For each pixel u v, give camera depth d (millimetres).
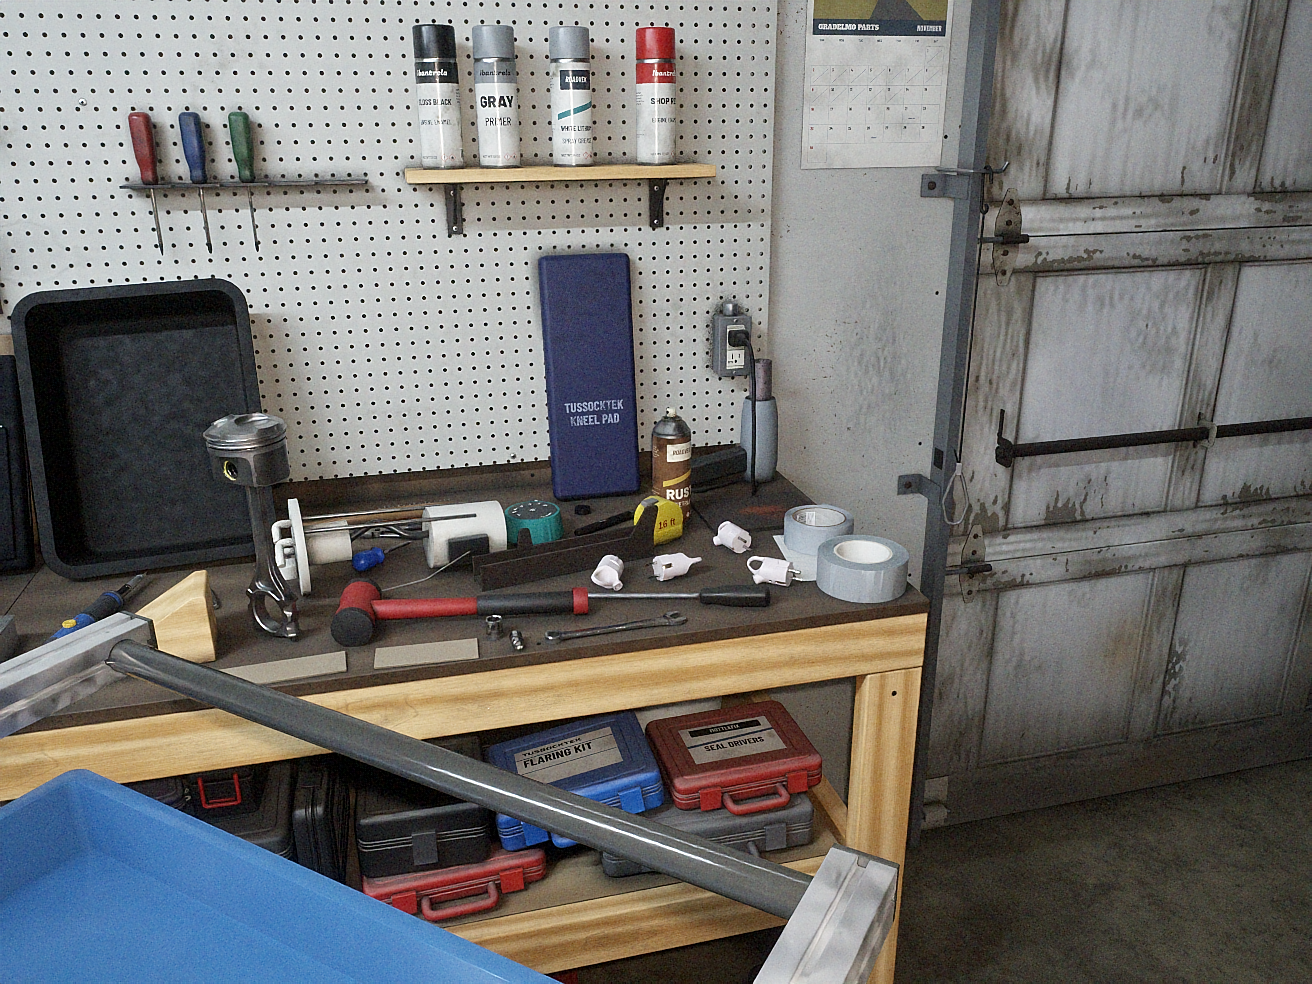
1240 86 1996
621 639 1349
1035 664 2357
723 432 1969
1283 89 2030
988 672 2321
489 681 1319
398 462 1828
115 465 1627
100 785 811
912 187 1930
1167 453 2254
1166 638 2416
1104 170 1989
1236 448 2298
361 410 1781
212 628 1312
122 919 761
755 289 1891
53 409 1570
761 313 1909
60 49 1500
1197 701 2528
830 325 1980
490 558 1523
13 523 1547
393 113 1640
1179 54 1949
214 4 1530
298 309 1701
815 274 1938
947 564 2186
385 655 1306
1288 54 2008
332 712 759
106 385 1627
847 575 1439
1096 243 2023
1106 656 2404
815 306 1959
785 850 1619
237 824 1464
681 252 1833
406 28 1605
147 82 1541
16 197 1547
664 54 1626
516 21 1641
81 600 1475
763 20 1737
